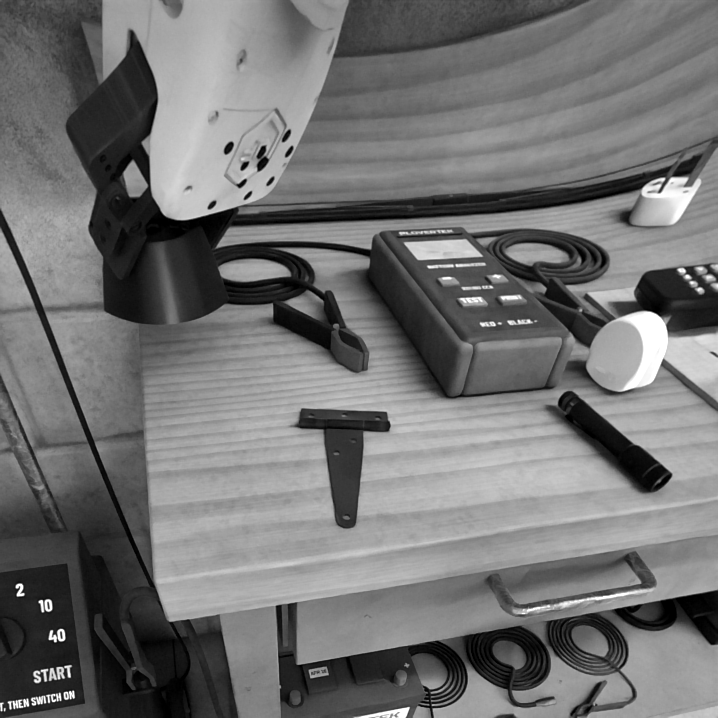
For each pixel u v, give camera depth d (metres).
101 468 0.746
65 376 0.634
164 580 0.291
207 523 0.317
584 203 0.670
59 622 0.621
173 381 0.407
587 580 0.459
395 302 0.468
